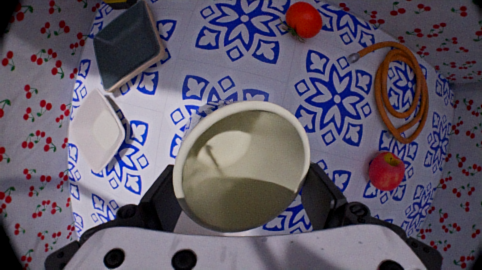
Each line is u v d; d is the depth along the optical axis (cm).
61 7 17.0
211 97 29.8
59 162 26.9
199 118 8.3
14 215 12.1
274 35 29.1
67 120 28.4
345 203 7.5
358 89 30.1
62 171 28.0
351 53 29.5
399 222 33.1
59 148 26.8
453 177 27.5
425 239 30.1
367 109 30.5
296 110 30.2
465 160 24.4
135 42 27.8
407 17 21.0
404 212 32.9
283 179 11.4
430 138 31.5
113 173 30.5
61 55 22.1
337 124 30.6
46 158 22.8
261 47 29.2
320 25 23.7
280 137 11.6
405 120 30.9
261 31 29.0
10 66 10.6
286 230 32.1
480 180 18.1
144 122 29.8
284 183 11.2
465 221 19.1
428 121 31.1
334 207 6.9
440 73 29.9
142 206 6.5
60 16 17.9
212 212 9.6
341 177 31.4
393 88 30.2
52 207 23.8
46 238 19.9
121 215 5.9
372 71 29.9
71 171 30.2
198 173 12.7
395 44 27.6
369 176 29.3
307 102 30.1
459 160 26.6
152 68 29.1
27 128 17.1
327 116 30.4
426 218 32.9
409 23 22.1
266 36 29.1
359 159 31.2
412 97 30.5
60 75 23.5
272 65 29.5
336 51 29.5
